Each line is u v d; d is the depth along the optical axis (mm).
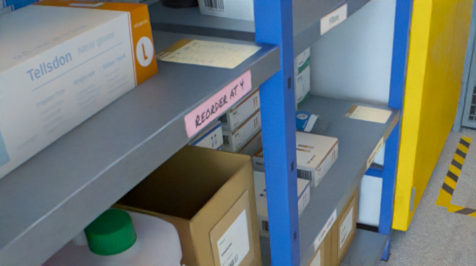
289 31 633
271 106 678
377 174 1513
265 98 673
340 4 779
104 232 500
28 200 359
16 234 329
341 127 1265
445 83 1753
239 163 751
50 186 373
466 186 2040
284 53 635
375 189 1602
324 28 741
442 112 1843
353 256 1533
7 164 383
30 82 387
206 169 776
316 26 713
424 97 1419
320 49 1389
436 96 1624
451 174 2103
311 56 1409
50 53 399
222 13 708
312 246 926
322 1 787
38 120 403
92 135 435
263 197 942
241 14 699
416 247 1739
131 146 421
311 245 919
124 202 870
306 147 1088
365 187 1609
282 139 703
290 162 736
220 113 532
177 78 534
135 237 530
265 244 913
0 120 368
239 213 732
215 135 964
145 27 507
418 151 1529
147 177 820
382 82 1392
